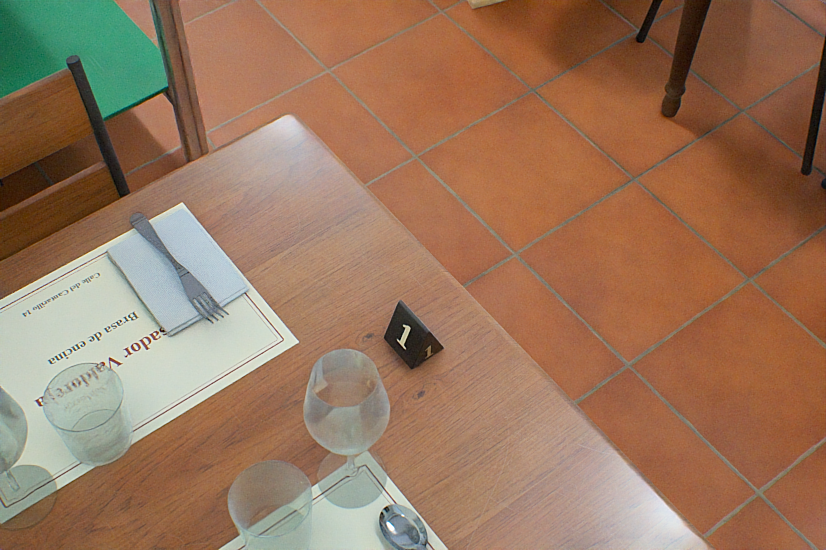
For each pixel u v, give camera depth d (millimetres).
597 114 2591
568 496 1231
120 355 1330
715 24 2765
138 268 1393
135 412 1287
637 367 2205
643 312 2279
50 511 1219
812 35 2744
